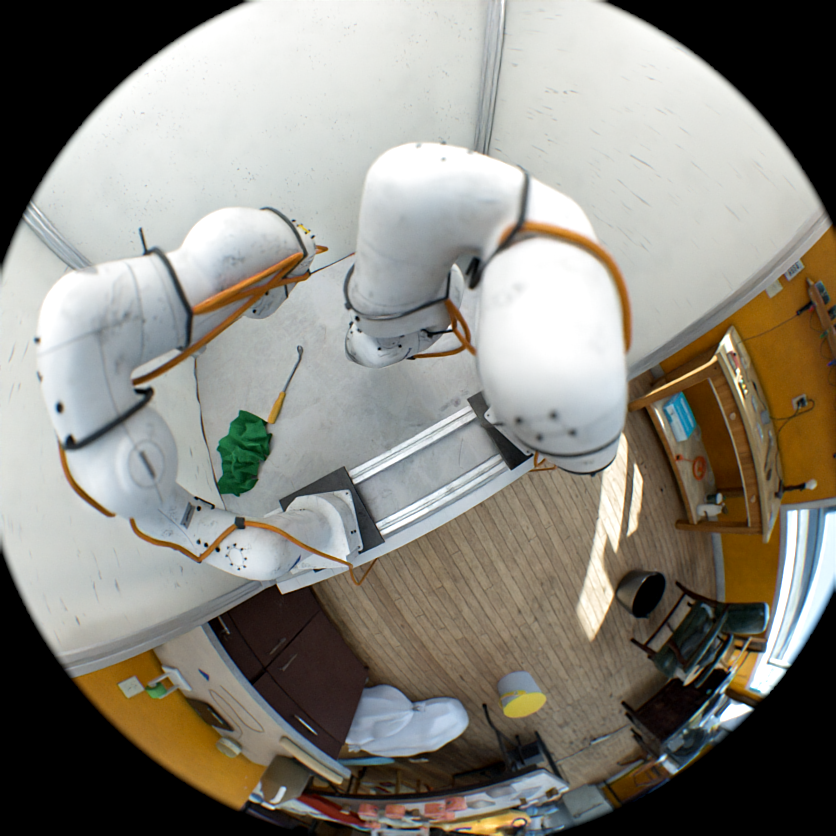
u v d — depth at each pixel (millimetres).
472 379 583
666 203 212
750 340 576
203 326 143
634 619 984
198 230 102
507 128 367
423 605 1126
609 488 1276
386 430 553
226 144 203
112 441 63
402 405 567
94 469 50
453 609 1116
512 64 169
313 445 544
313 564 374
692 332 296
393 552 1214
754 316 495
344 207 538
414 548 1220
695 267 238
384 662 1003
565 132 265
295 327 630
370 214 120
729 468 911
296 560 261
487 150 482
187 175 204
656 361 412
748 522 527
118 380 70
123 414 70
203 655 312
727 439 913
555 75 144
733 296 174
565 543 1201
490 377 111
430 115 348
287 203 435
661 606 977
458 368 590
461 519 1260
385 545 489
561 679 893
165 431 107
